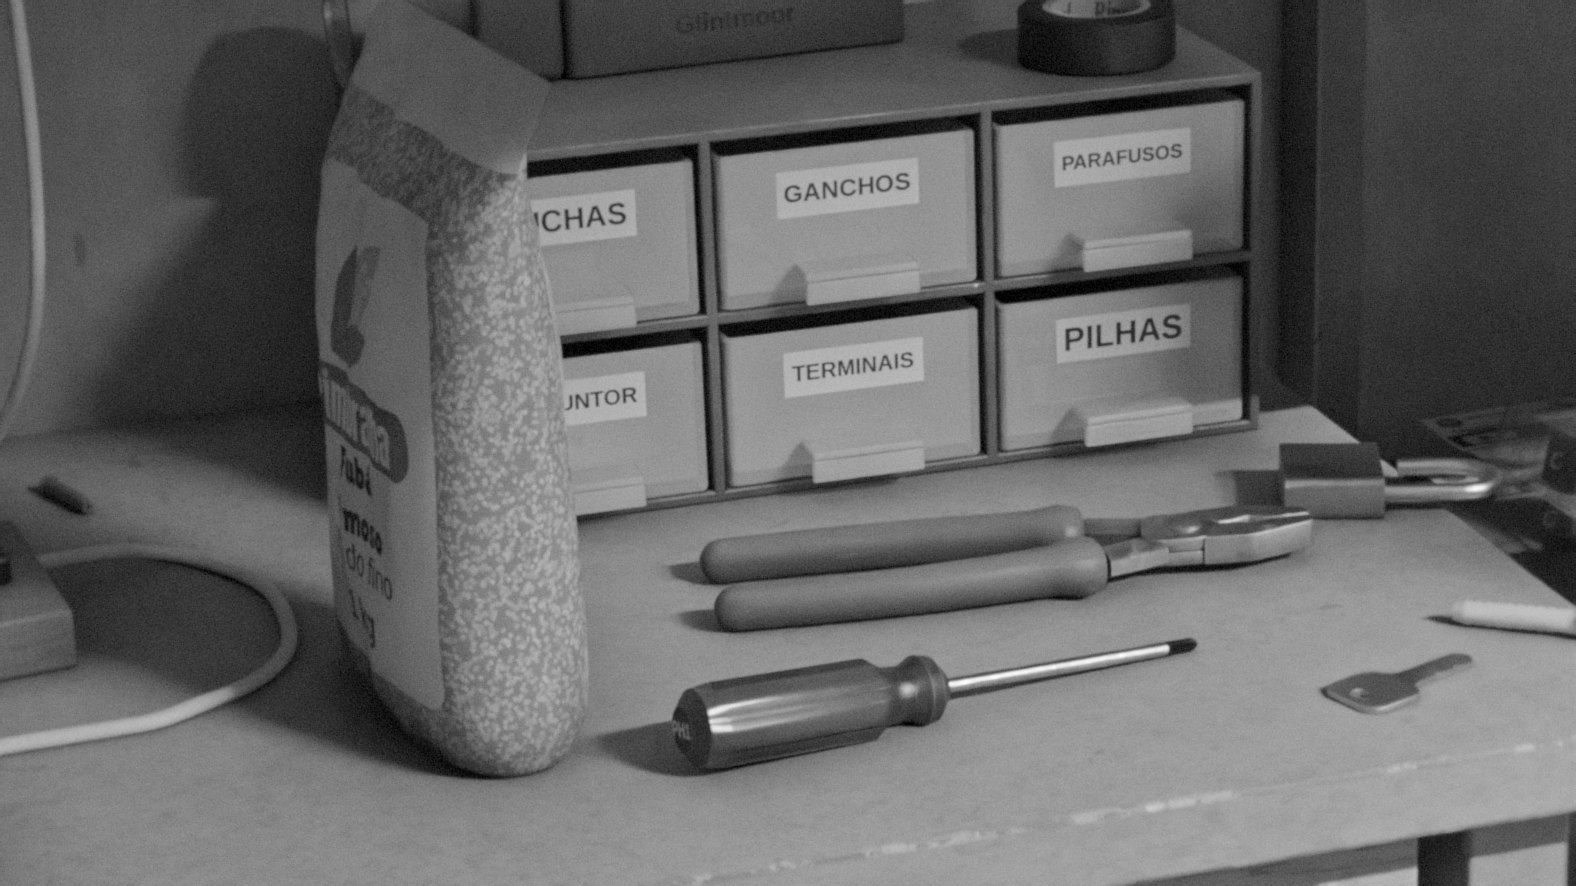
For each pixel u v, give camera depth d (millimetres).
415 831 983
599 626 1117
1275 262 1436
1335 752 1009
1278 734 1022
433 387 970
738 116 1190
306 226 1320
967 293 1217
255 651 1108
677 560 1167
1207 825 989
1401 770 1001
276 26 1293
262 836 984
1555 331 1482
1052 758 1012
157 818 997
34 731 1057
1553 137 1452
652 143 1168
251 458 1277
